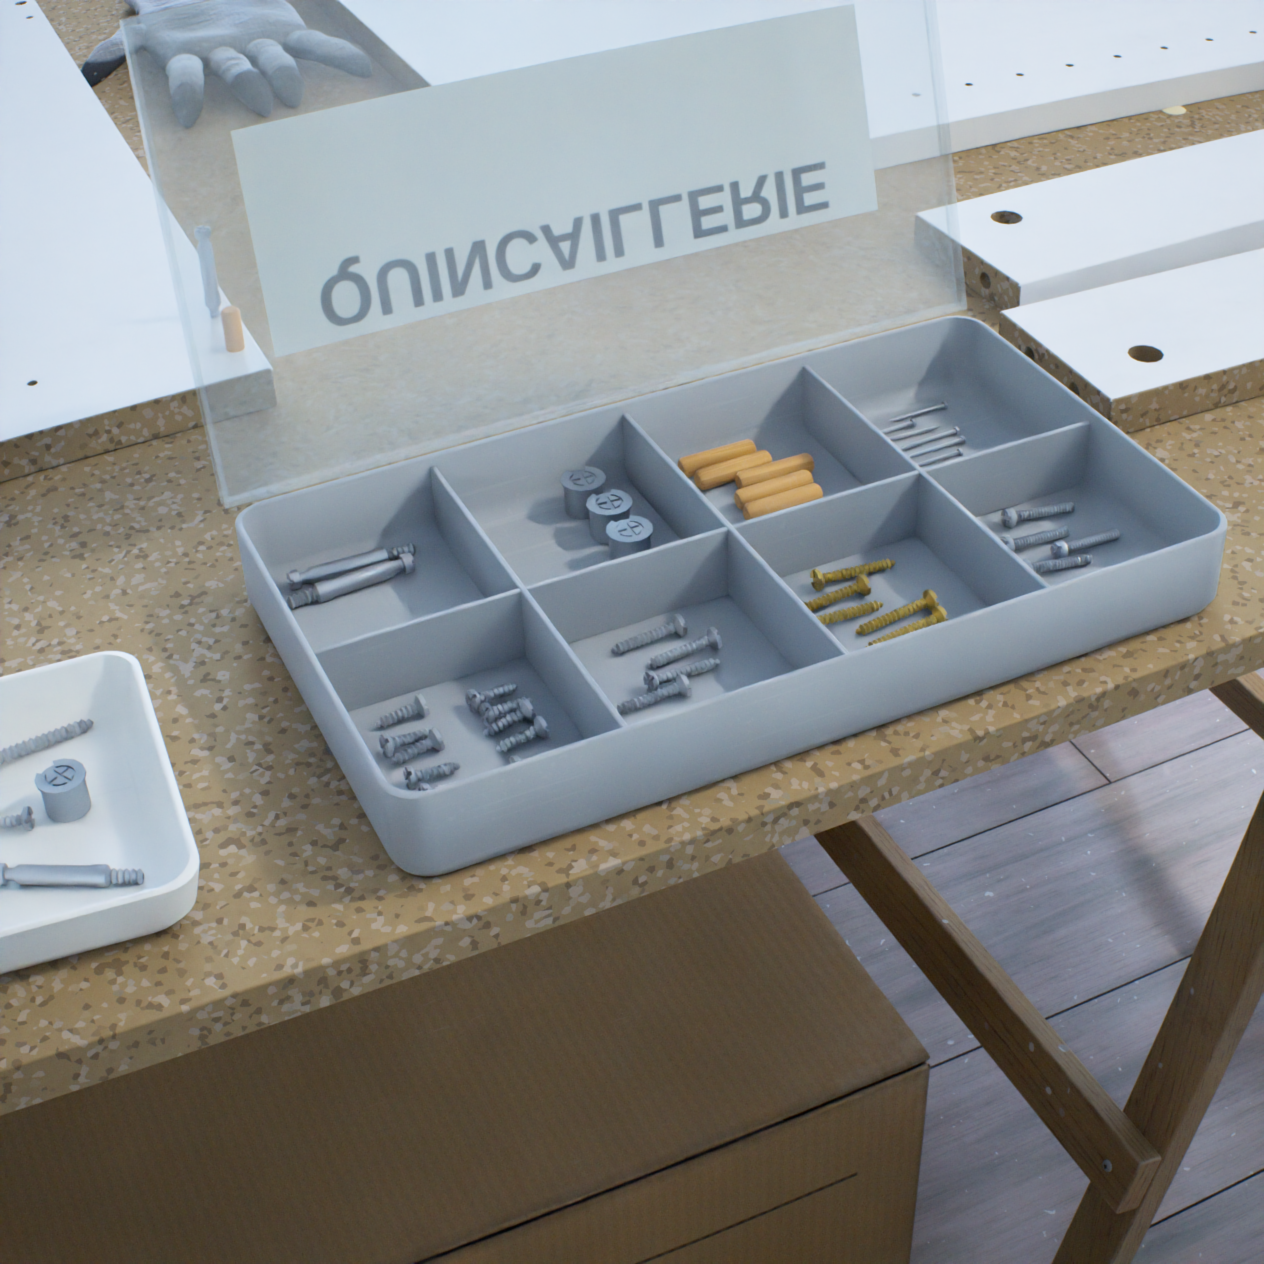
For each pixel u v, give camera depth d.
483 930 0.592
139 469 0.784
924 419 0.787
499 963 1.242
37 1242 1.079
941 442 0.773
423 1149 1.133
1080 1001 1.552
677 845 0.608
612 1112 1.153
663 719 0.599
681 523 0.721
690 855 0.613
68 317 0.850
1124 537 0.720
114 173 0.970
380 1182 1.115
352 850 0.608
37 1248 1.076
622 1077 1.173
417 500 0.724
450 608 0.698
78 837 0.609
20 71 1.094
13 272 0.888
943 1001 1.559
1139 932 1.608
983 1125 1.459
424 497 0.725
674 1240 1.170
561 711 0.652
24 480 0.781
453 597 0.703
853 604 0.693
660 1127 1.144
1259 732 1.543
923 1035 1.532
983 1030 1.303
